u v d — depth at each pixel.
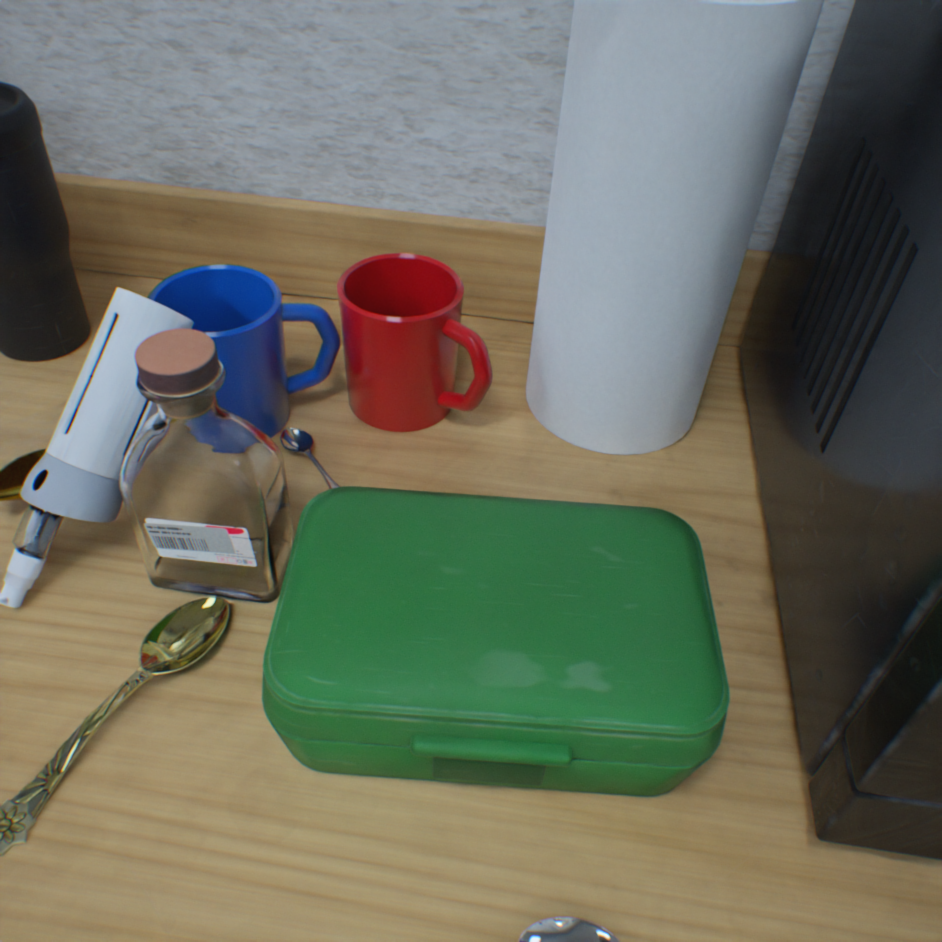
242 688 0.440
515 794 0.406
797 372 0.497
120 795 0.397
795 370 0.502
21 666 0.444
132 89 0.624
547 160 0.616
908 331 0.354
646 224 0.464
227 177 0.661
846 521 0.394
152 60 0.607
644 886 0.378
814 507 0.439
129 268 0.709
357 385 0.573
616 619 0.390
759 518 0.544
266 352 0.530
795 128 0.576
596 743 0.364
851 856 0.391
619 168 0.451
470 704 0.358
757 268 0.629
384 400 0.568
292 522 0.524
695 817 0.401
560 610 0.392
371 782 0.407
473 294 0.679
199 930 0.357
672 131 0.428
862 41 0.460
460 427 0.595
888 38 0.422
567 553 0.417
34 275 0.581
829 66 0.547
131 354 0.458
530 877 0.378
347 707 0.358
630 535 0.427
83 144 0.660
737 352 0.675
